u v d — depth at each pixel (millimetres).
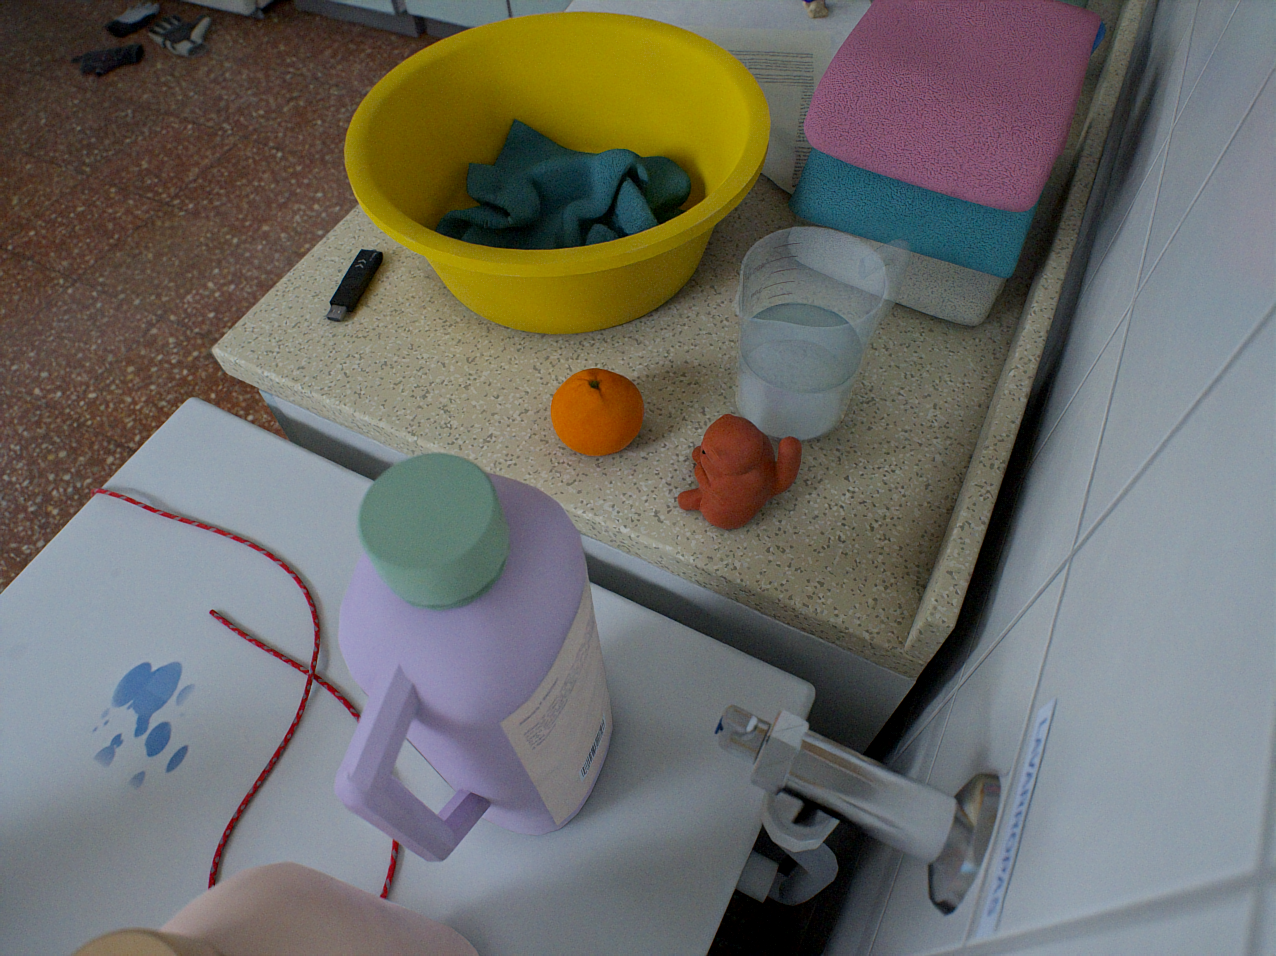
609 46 668
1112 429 329
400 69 630
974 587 527
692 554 512
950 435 554
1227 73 363
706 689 495
